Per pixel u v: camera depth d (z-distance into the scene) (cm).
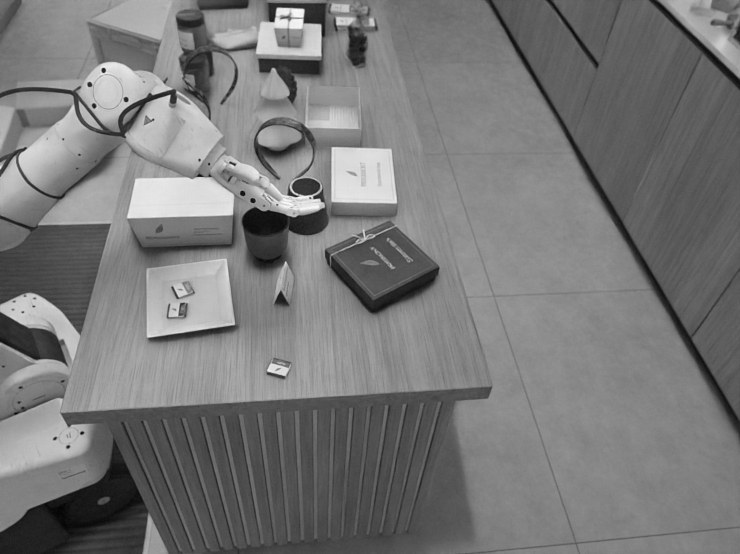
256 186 90.9
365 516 145.5
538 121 317.4
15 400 139.1
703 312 203.4
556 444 187.5
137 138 87.3
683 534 170.7
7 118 267.5
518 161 291.1
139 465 116.2
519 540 166.3
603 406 198.4
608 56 258.4
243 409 100.7
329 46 187.3
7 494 134.3
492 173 283.0
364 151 143.8
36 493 137.9
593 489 178.1
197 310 111.2
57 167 90.8
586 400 199.5
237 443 114.5
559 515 172.0
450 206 264.1
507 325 219.5
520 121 316.2
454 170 282.5
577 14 284.7
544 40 322.1
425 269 117.6
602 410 197.3
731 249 189.5
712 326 199.3
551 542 166.5
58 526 148.4
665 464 185.4
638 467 184.1
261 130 130.3
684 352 216.5
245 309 112.7
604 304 230.0
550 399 198.8
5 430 137.5
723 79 190.6
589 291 234.3
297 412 110.7
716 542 169.8
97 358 102.9
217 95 163.3
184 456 115.6
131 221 115.5
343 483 131.7
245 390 100.7
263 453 119.9
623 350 215.2
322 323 111.7
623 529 170.5
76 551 156.1
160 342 106.1
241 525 141.0
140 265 118.5
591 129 274.9
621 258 248.6
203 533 143.6
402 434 119.4
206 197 120.6
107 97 85.9
